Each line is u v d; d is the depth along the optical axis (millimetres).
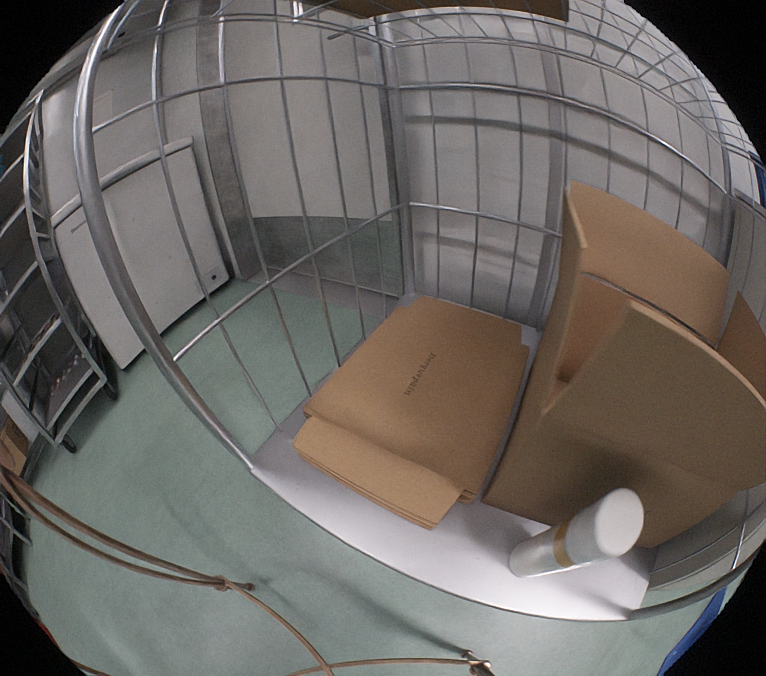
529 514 311
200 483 570
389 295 1063
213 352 937
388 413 443
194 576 239
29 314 485
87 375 629
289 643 287
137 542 404
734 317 114
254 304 1134
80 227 481
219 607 330
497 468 369
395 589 389
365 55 427
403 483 357
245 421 710
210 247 1109
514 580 256
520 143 356
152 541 421
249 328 1012
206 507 522
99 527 392
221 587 291
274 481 418
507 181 462
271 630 308
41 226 393
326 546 467
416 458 383
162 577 194
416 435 410
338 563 439
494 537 316
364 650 283
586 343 409
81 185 93
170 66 444
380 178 742
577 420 164
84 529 93
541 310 613
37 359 569
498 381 462
